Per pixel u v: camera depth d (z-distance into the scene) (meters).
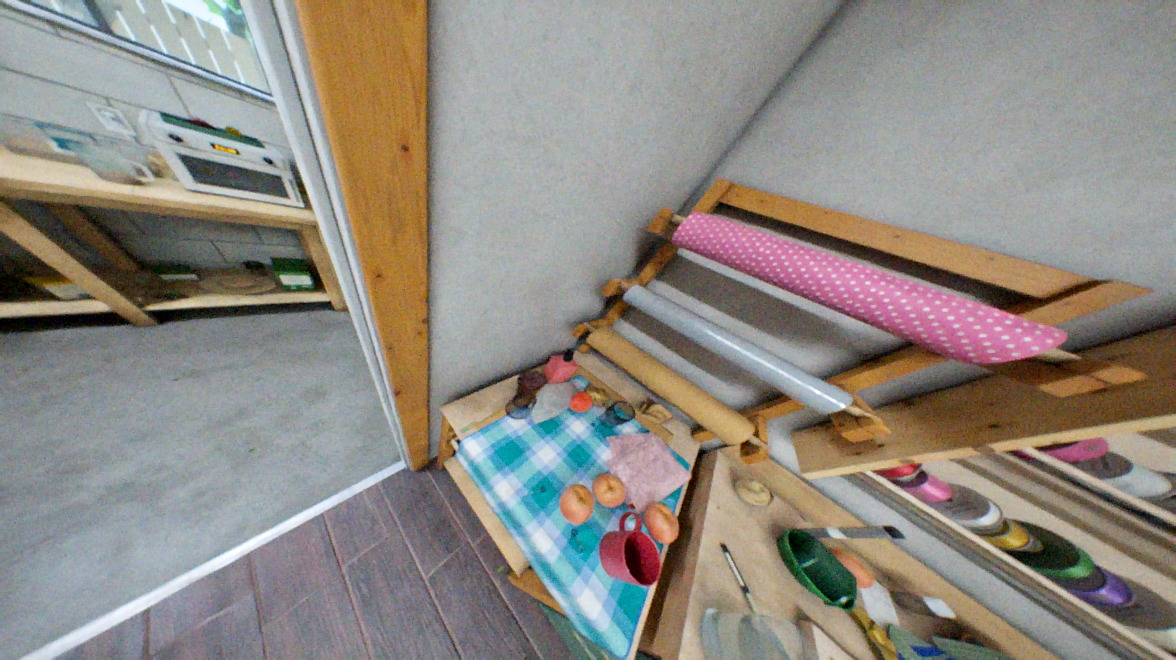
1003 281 0.369
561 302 0.635
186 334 1.196
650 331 0.841
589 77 0.244
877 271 0.340
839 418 0.437
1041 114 0.332
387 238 0.234
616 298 0.885
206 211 0.984
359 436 1.084
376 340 0.341
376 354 0.386
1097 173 0.322
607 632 0.358
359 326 0.329
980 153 0.367
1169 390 0.275
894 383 0.508
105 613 0.576
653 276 0.730
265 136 1.227
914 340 0.340
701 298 0.696
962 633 0.529
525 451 0.555
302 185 1.432
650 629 0.430
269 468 0.891
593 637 0.396
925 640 0.513
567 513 0.434
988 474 0.459
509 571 0.882
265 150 1.106
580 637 0.585
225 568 0.684
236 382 1.094
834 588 0.491
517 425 0.606
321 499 0.870
